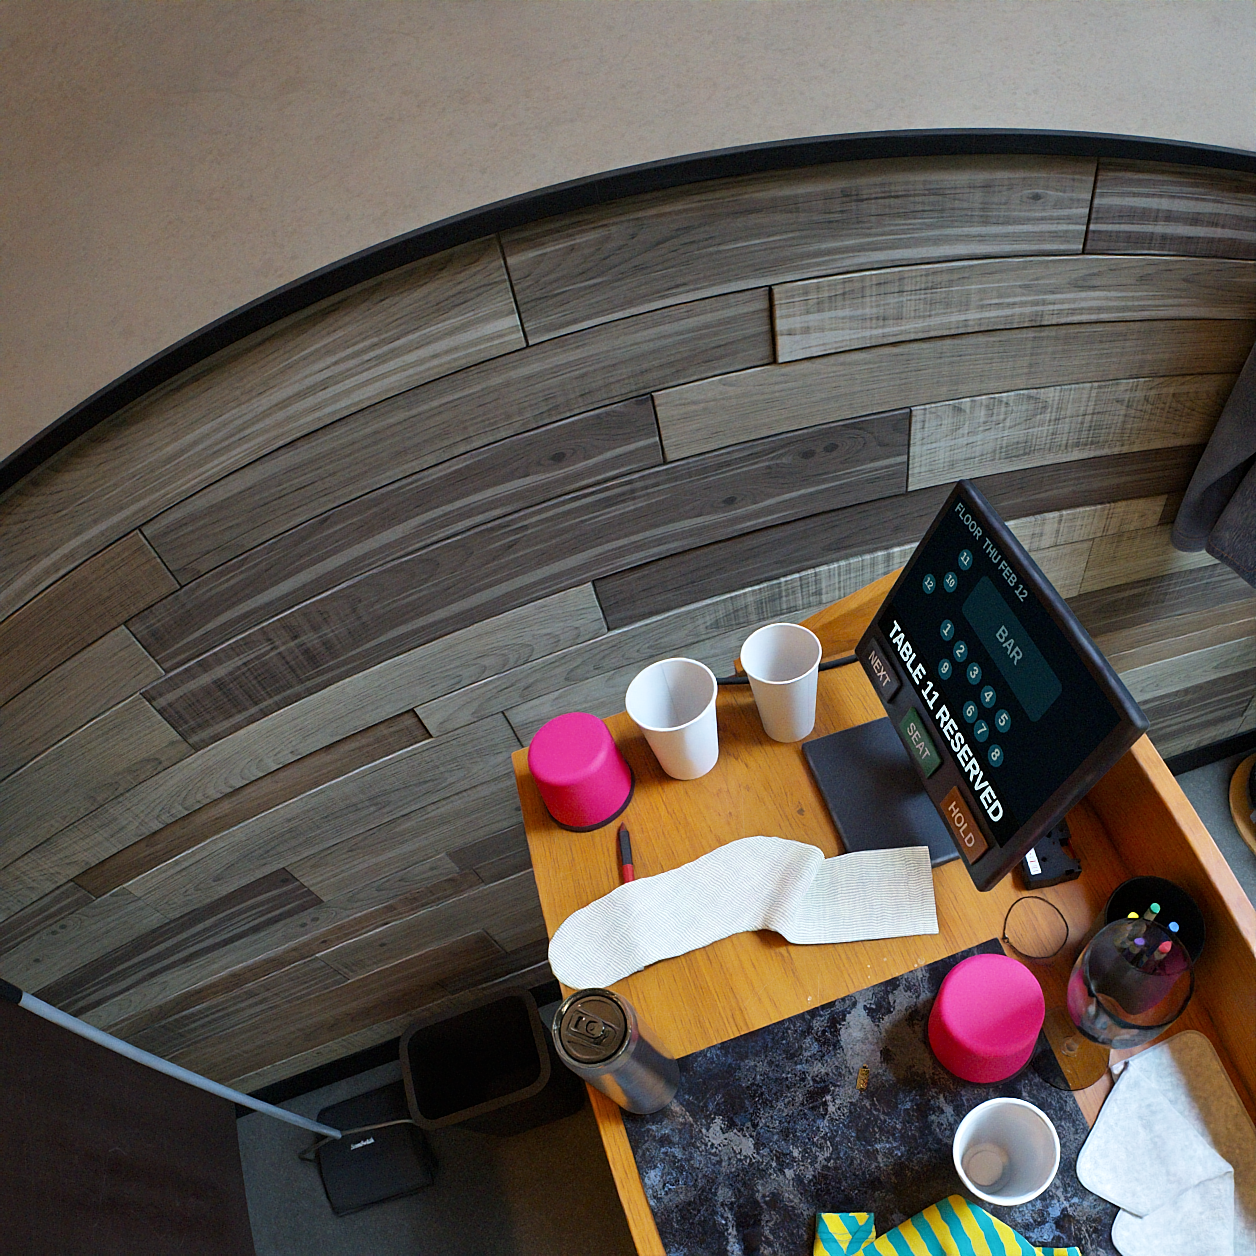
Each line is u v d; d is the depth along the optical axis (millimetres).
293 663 729
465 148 402
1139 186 605
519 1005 1413
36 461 379
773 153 486
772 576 947
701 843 712
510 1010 1417
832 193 547
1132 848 683
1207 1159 575
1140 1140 598
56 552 464
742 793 734
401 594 732
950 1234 564
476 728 949
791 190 534
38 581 471
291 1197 1474
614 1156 595
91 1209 898
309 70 283
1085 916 686
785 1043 635
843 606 758
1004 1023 566
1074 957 664
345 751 876
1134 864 689
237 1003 1185
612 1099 560
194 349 404
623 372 639
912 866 687
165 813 787
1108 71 487
